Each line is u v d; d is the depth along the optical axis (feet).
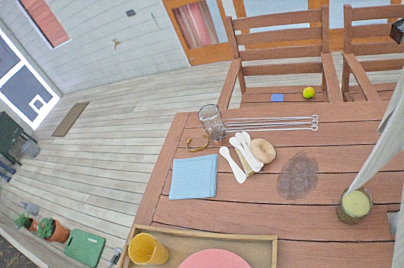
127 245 1.722
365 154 1.691
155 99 8.019
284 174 1.883
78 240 4.755
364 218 1.363
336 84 2.705
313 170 1.800
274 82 6.413
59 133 9.010
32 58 10.280
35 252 3.511
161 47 8.246
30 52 9.926
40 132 10.123
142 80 9.448
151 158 6.010
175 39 7.829
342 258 1.250
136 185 5.528
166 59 8.672
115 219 4.993
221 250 1.495
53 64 10.353
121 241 4.521
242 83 4.257
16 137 8.397
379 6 2.455
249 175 1.968
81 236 4.814
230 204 1.877
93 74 10.343
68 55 9.604
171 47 8.147
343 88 3.462
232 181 2.029
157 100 7.890
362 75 2.638
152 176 2.398
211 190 1.982
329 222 1.460
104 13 7.423
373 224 1.305
